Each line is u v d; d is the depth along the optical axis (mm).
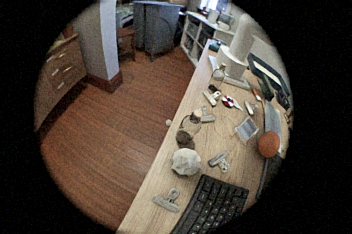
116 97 1290
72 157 848
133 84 1432
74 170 788
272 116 369
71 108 1129
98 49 911
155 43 1551
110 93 1313
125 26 2770
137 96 1332
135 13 1348
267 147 236
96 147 950
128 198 755
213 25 1144
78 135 978
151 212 184
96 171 832
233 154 274
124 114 1181
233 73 426
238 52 372
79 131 1002
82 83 1237
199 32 1454
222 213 170
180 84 1531
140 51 1919
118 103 1247
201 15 1465
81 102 1192
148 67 1663
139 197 200
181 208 194
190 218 167
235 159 266
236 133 306
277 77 633
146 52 1916
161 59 1828
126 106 1238
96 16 648
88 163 855
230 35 1129
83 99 1219
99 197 712
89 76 1244
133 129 1103
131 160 939
